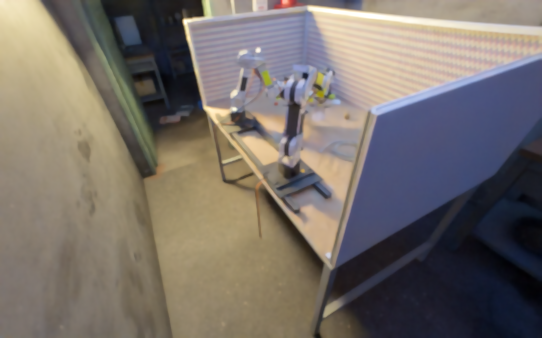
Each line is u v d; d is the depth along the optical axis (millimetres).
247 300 1442
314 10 1697
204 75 1691
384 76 1400
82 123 1131
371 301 1410
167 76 4836
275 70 1933
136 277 1070
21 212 511
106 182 1151
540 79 689
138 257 1215
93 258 742
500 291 1434
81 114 1169
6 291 411
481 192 1863
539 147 1127
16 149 575
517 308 1366
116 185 1307
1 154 520
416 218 905
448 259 1592
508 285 1459
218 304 1432
